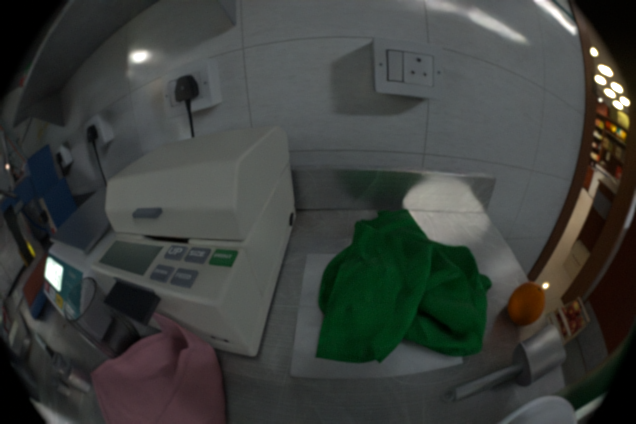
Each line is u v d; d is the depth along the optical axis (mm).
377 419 136
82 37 116
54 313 169
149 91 319
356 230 334
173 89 288
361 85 311
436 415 125
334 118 349
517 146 313
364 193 386
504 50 207
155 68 290
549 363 103
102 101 316
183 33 252
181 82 267
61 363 75
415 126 338
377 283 246
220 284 148
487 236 321
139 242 190
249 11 238
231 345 182
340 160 392
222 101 340
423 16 217
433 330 191
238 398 157
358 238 326
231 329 156
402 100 316
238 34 265
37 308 137
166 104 307
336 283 260
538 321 167
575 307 602
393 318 206
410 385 160
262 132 237
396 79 267
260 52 287
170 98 301
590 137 207
